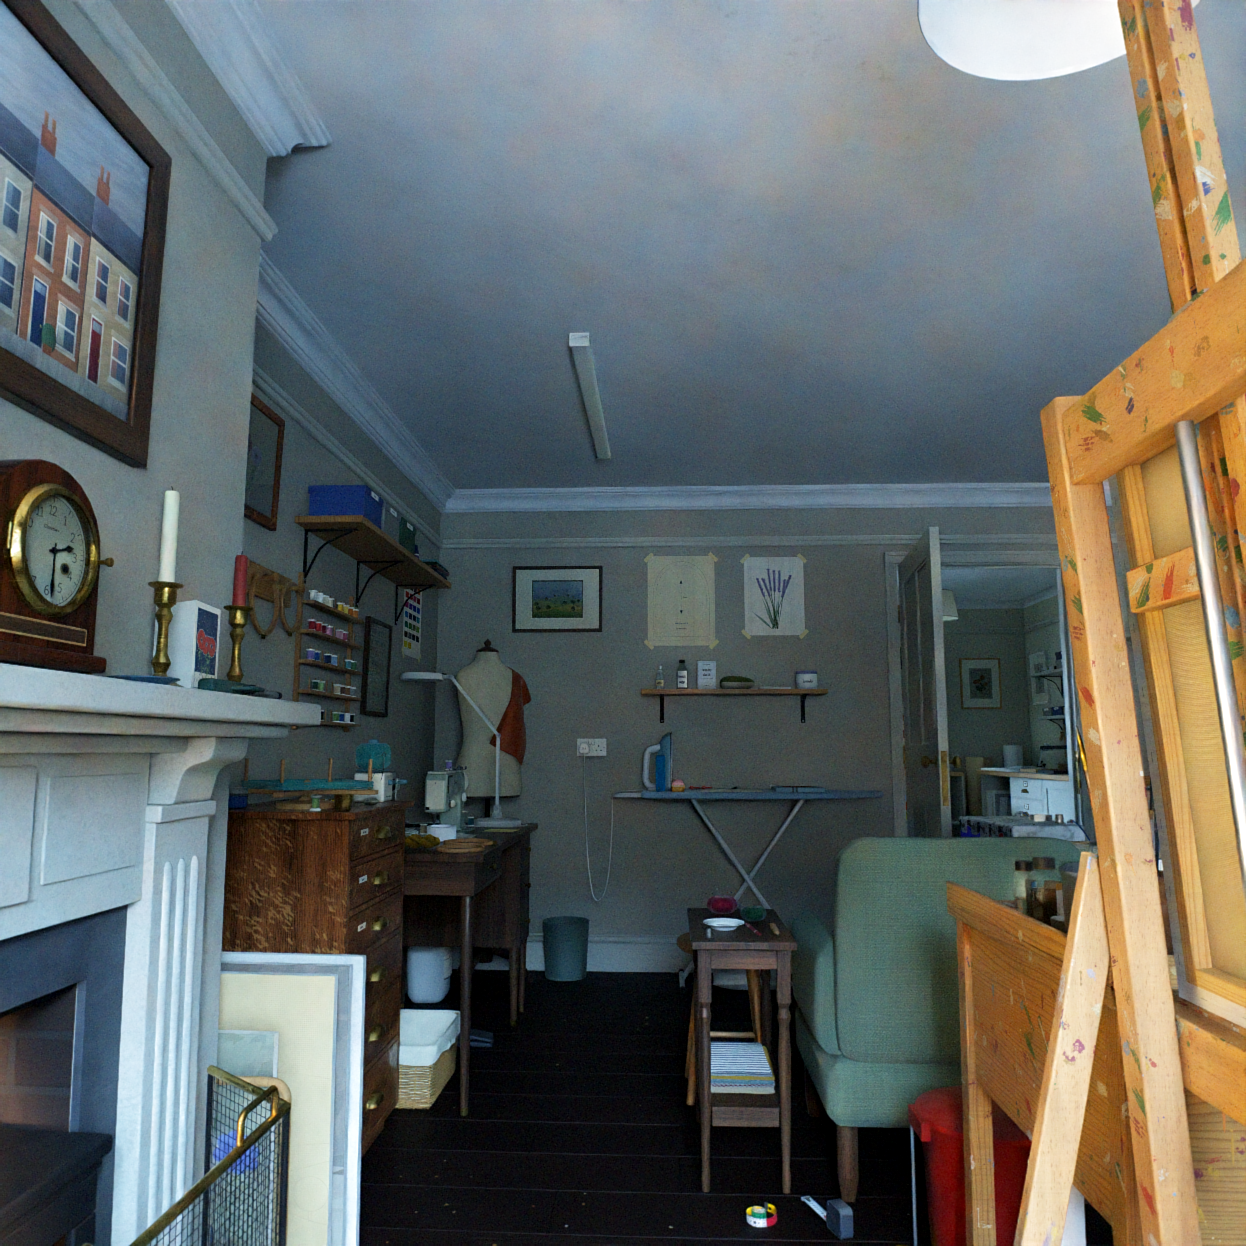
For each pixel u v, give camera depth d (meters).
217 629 1.529
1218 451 0.797
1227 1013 0.880
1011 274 2.612
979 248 2.477
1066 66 1.228
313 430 3.090
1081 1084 0.953
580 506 4.851
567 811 4.677
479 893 3.696
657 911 4.590
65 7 1.260
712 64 1.808
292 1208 1.730
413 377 3.364
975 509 4.768
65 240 1.244
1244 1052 0.809
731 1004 3.956
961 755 8.306
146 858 1.400
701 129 2.003
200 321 1.652
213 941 1.687
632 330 2.984
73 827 1.222
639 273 2.623
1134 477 1.004
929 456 4.261
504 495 4.831
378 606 3.839
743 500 4.801
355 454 3.559
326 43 1.749
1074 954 0.971
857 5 1.656
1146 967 0.919
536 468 4.464
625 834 4.647
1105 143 2.031
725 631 4.754
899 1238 2.035
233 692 1.394
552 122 1.981
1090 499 0.984
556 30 1.721
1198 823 0.944
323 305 2.810
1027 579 7.349
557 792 4.692
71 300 1.258
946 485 4.693
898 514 4.786
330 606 3.172
